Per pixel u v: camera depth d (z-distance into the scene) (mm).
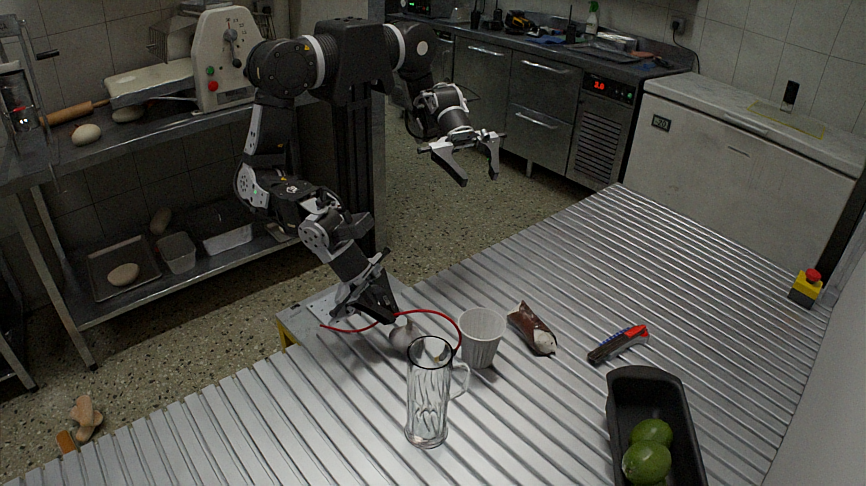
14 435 1341
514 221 2659
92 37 1606
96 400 1525
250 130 835
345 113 934
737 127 1876
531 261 1080
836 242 2185
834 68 1900
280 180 827
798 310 941
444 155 855
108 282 1749
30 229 1263
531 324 846
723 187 2026
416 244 2442
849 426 378
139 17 1701
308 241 741
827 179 1605
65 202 1838
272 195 790
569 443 686
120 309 1630
